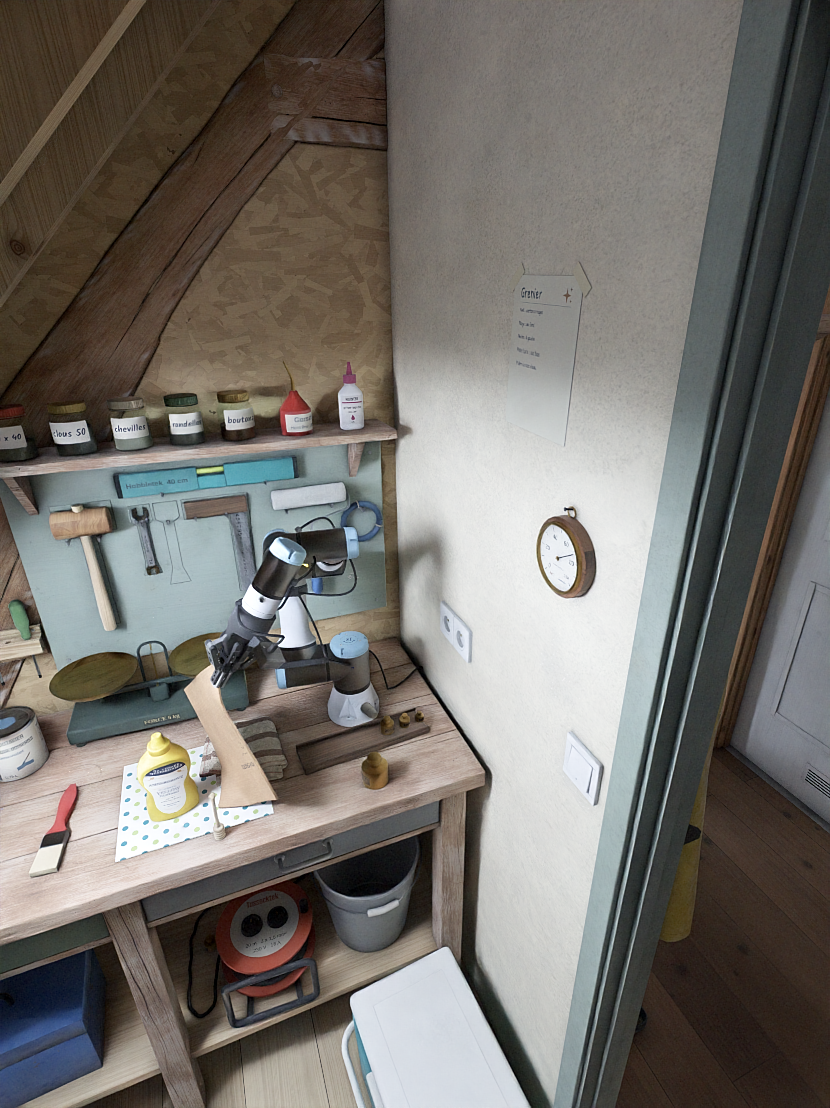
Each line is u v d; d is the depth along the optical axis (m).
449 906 1.437
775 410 0.577
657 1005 1.594
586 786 0.893
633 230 0.639
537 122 0.762
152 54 0.968
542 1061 1.268
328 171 1.221
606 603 0.792
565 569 0.838
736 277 0.519
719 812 2.181
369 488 1.505
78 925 1.049
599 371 0.728
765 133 0.475
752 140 0.484
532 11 0.735
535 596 0.968
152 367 1.239
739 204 0.504
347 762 1.275
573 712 0.916
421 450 1.347
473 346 1.028
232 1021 1.341
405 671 1.582
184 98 1.088
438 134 1.020
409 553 1.553
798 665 2.131
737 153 0.498
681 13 0.541
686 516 0.617
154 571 1.379
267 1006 1.404
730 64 0.505
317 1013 1.583
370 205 1.276
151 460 1.160
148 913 1.099
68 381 1.188
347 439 1.296
